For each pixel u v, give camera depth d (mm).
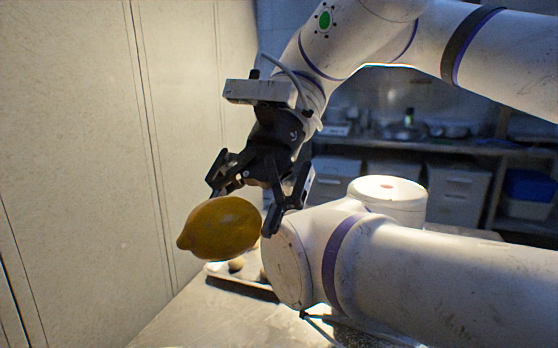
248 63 1044
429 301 283
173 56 688
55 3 445
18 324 444
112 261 585
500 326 233
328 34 358
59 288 492
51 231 470
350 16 327
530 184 2117
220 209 301
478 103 2532
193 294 717
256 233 319
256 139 391
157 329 618
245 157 384
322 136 2458
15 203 421
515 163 2564
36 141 437
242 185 400
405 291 306
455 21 369
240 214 306
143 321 683
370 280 347
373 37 338
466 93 2542
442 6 390
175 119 717
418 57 414
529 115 2176
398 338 574
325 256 403
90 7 493
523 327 222
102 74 524
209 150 870
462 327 257
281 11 2898
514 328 226
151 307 703
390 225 405
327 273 394
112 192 569
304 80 410
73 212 500
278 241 474
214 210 299
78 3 475
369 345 577
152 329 618
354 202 544
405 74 2669
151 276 693
